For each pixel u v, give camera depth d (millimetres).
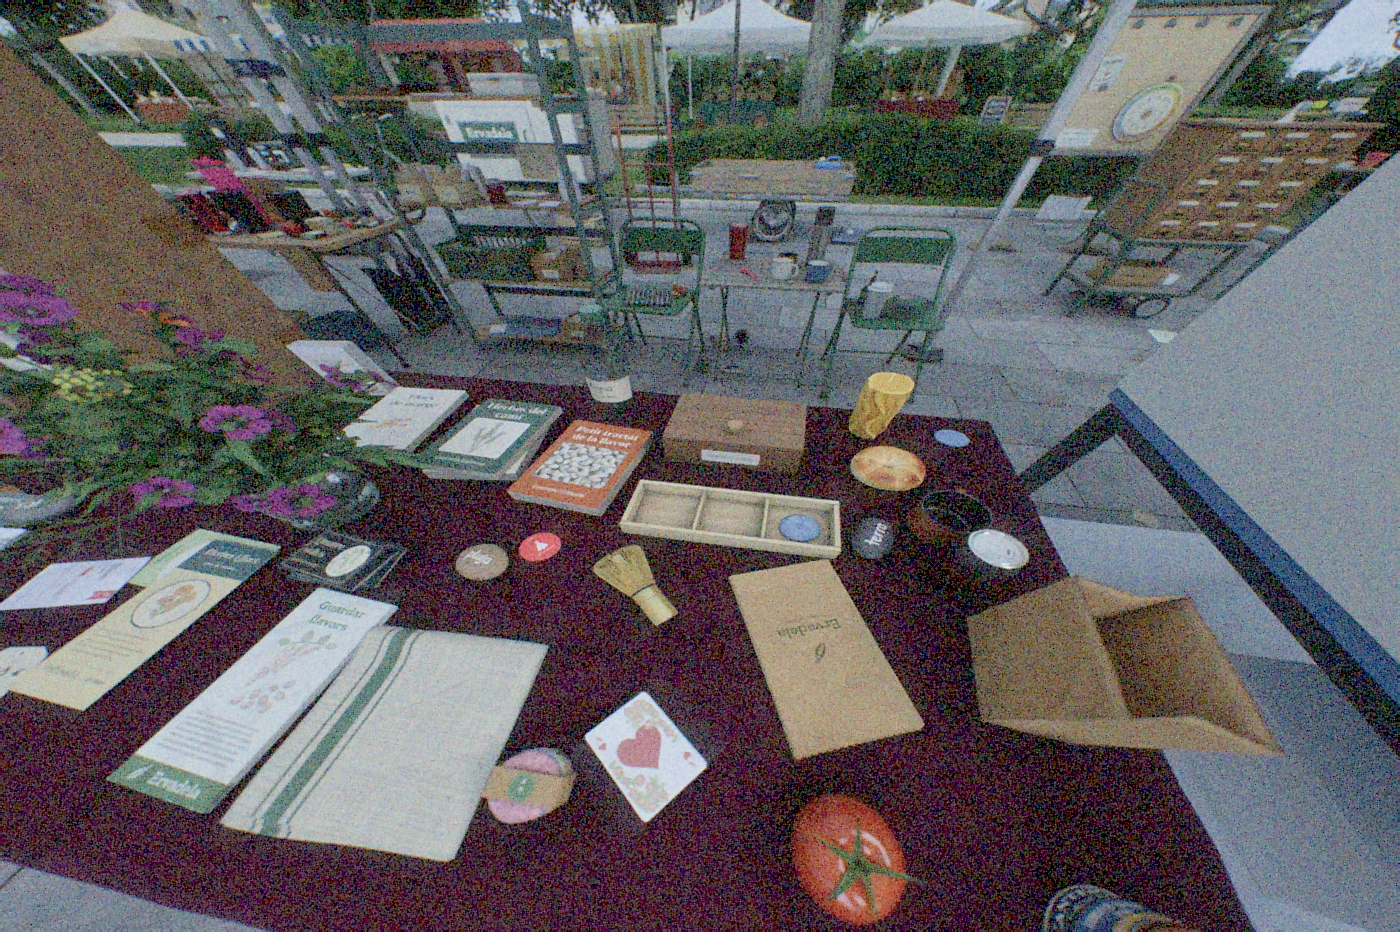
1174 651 296
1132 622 333
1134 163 4740
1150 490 1492
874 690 381
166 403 359
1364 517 413
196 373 448
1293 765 588
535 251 1935
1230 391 554
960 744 355
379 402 730
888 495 577
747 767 343
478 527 535
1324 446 452
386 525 537
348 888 291
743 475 608
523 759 318
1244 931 275
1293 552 461
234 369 355
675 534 505
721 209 5144
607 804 325
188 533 528
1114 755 349
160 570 485
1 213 452
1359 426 429
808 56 5289
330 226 1661
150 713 373
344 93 20785
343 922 279
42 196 475
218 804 325
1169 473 631
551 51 33808
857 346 2358
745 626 434
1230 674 259
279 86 1631
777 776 338
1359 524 416
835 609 442
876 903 250
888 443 664
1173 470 626
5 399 535
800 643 414
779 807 324
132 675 398
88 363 387
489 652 402
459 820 313
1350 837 526
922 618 441
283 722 361
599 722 368
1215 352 583
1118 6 1159
